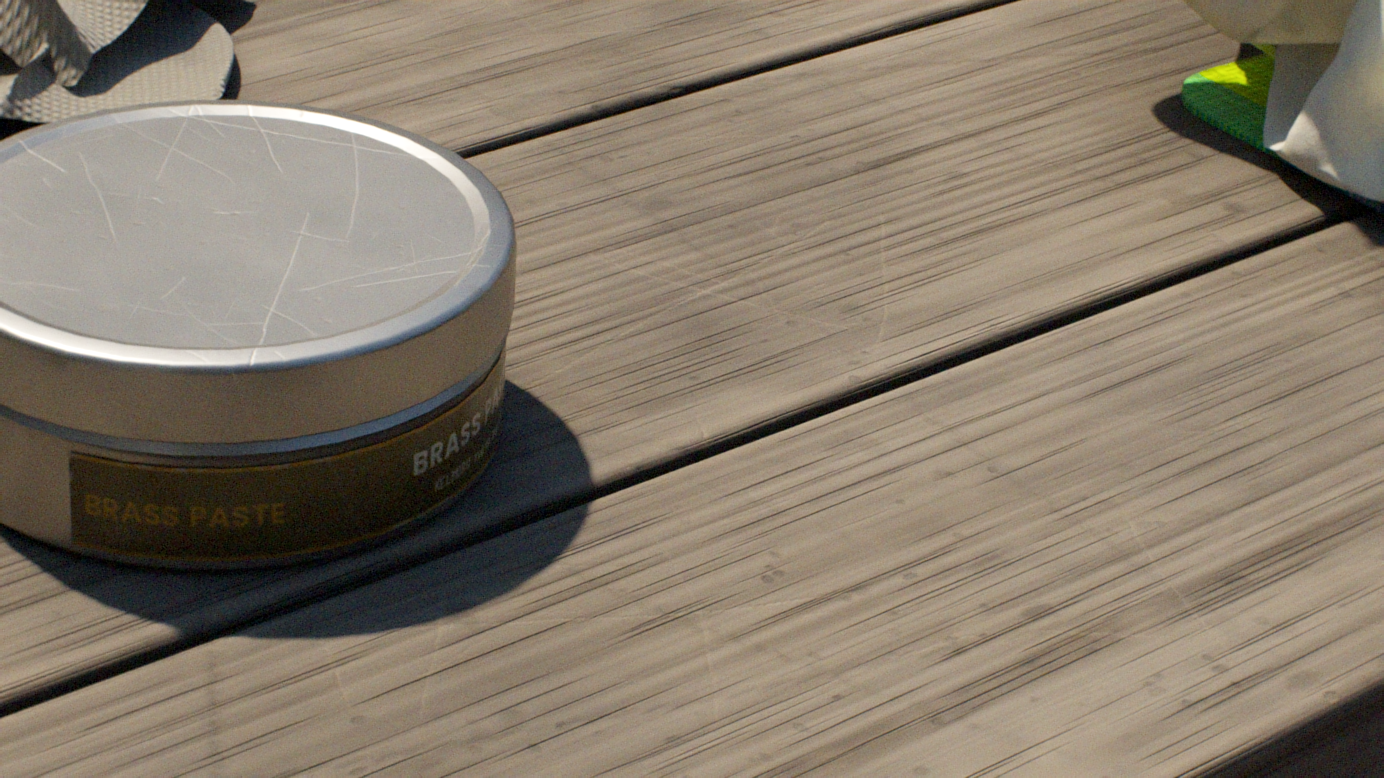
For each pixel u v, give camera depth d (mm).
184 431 466
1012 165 614
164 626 468
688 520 501
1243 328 564
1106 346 556
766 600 483
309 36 646
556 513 506
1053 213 598
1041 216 597
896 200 599
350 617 473
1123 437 530
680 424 525
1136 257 585
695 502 505
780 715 458
